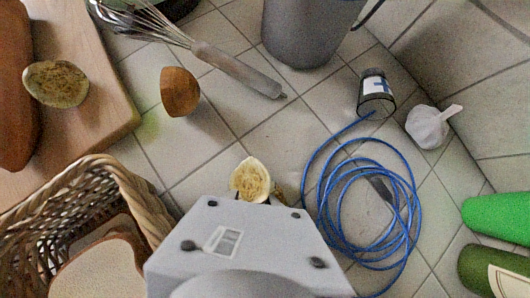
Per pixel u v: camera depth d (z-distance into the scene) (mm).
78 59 203
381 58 263
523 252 208
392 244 194
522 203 150
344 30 182
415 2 188
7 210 155
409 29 217
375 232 201
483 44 158
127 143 204
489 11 143
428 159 229
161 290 54
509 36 142
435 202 215
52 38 209
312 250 77
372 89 200
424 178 222
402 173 221
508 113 170
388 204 210
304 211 119
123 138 204
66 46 207
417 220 208
